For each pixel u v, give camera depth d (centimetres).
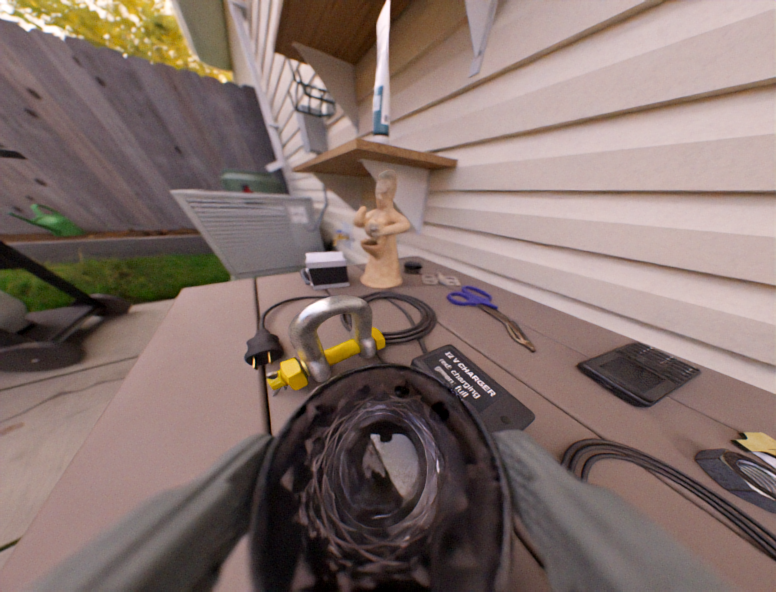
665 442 13.8
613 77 23.9
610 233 29.0
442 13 36.2
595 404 16.2
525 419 12.1
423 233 63.8
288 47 54.4
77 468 11.0
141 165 170.7
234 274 129.3
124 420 13.3
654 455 13.0
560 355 21.3
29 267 71.1
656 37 21.0
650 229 25.8
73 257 134.8
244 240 119.2
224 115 175.7
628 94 23.4
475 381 14.5
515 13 28.8
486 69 33.9
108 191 170.9
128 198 179.2
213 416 13.9
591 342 23.6
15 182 146.6
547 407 15.7
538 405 15.8
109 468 11.1
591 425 14.6
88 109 142.4
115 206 178.4
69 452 47.1
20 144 138.4
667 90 21.4
